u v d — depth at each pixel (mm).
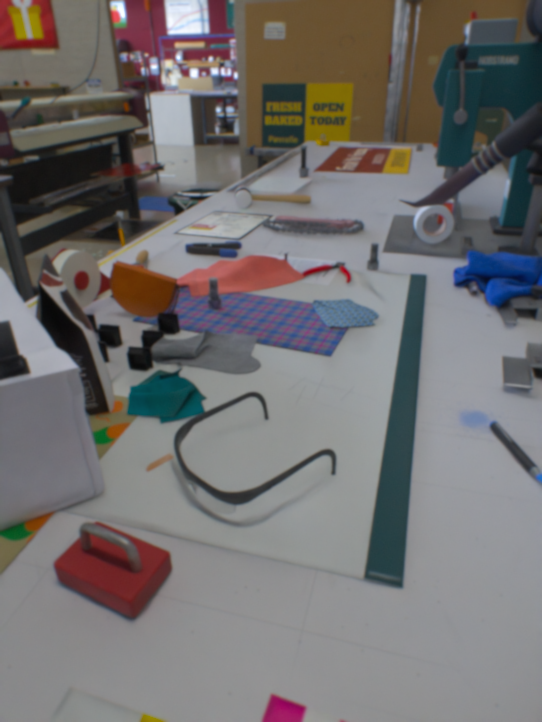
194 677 442
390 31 4677
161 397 777
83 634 477
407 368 878
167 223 1739
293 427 745
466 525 584
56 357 552
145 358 870
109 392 776
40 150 3084
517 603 498
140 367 892
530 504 610
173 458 689
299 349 942
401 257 1399
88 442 593
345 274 1261
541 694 426
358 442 713
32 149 3021
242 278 1241
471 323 1037
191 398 807
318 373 875
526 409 777
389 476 648
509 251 1393
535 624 480
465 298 1148
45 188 3486
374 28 4701
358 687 433
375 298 1153
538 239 1524
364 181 2322
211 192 3836
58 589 519
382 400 802
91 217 3828
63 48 5681
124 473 665
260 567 538
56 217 5302
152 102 9905
